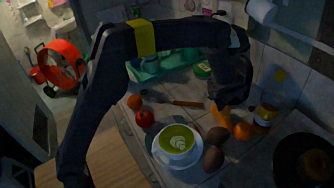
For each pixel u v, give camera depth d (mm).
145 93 730
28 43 2250
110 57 238
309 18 382
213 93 469
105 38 221
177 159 450
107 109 301
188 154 449
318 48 391
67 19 2388
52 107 1993
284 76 375
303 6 382
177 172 461
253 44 621
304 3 374
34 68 2478
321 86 420
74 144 313
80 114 285
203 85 737
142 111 586
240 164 368
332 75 376
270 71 598
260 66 635
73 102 2017
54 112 1913
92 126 314
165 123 601
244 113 592
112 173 458
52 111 1932
